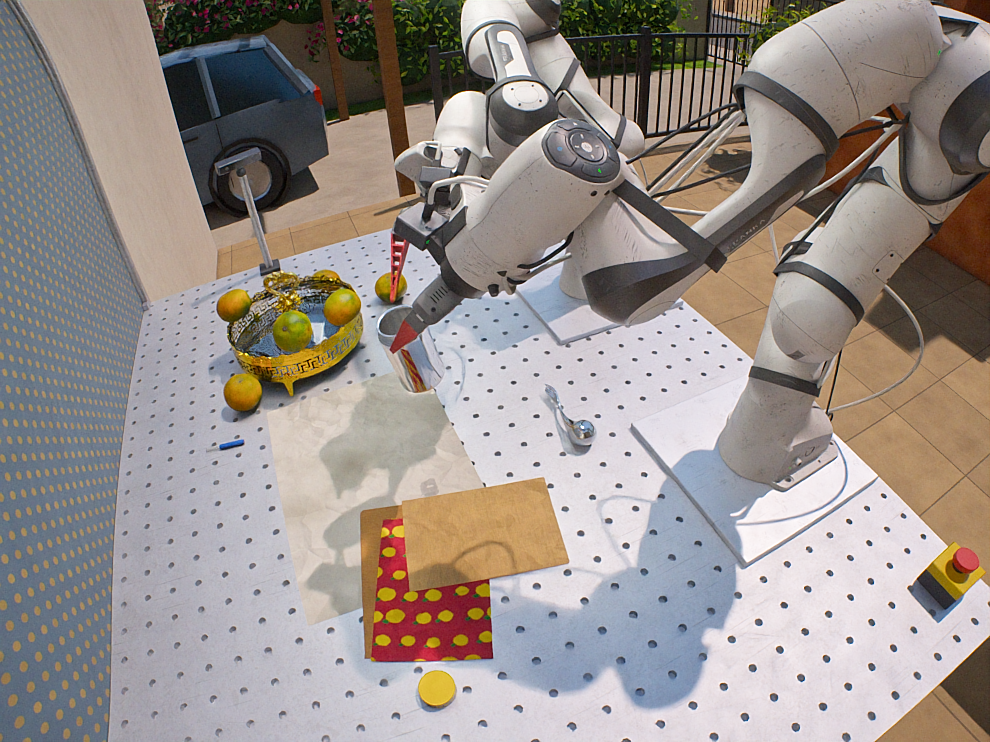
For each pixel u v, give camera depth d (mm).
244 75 4114
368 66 7402
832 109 400
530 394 1069
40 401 712
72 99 1193
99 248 1131
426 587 770
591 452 953
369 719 624
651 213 483
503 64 767
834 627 669
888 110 464
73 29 1274
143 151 1892
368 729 613
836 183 3495
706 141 532
